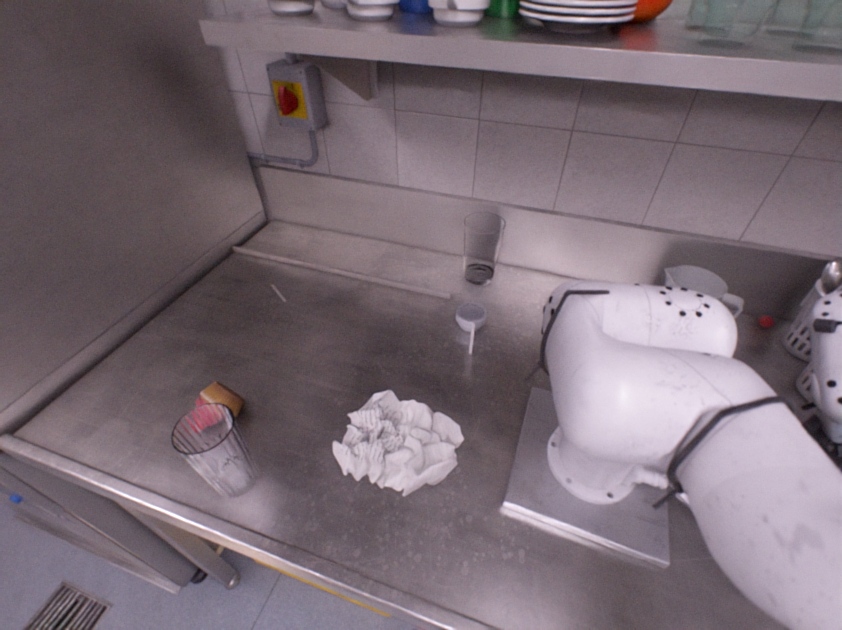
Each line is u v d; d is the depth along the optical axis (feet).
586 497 1.777
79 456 1.980
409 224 3.229
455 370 2.401
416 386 2.312
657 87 2.211
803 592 0.604
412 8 2.053
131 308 2.573
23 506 3.252
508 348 2.535
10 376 2.030
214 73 2.775
